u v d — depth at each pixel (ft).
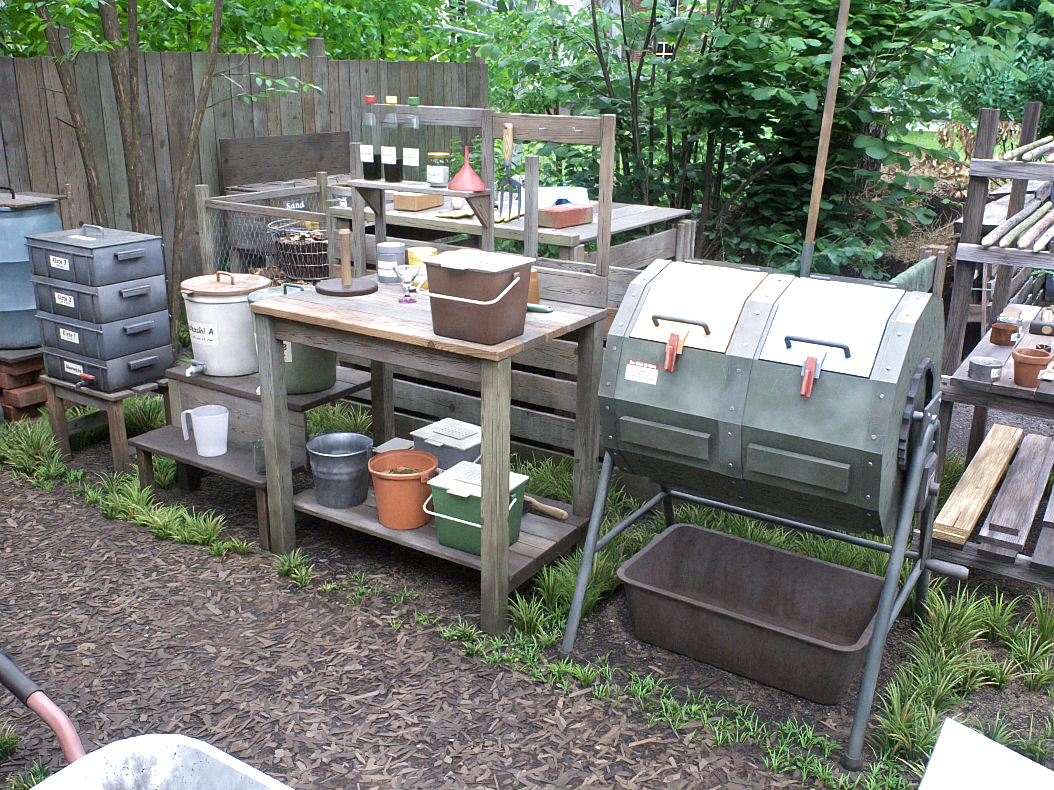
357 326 9.160
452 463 10.630
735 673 8.819
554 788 7.354
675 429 7.945
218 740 7.825
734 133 19.398
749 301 7.848
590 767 7.574
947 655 8.928
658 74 24.011
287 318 9.632
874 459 7.138
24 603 9.715
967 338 19.154
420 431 10.920
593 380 9.993
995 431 12.147
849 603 9.300
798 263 18.567
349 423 13.695
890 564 7.643
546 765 7.585
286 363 10.942
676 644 9.037
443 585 10.201
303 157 21.297
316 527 11.420
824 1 18.932
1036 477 10.784
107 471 12.079
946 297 19.649
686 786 7.409
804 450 7.434
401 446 11.436
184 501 12.020
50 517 11.520
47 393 12.833
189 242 19.603
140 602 9.779
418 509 10.091
